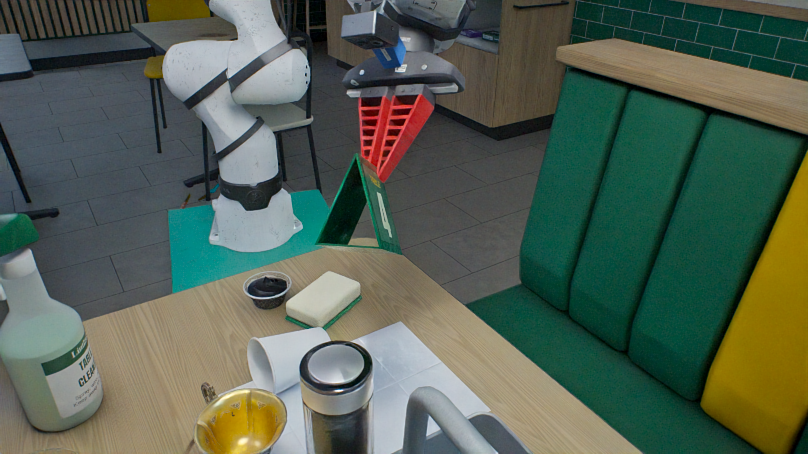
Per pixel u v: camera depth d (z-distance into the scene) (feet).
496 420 1.980
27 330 2.215
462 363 2.655
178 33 8.849
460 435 1.392
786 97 3.075
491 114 11.524
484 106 11.627
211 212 4.201
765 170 3.119
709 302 3.453
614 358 4.122
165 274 7.543
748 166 3.187
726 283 3.358
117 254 7.939
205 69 3.235
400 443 2.255
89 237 8.317
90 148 11.212
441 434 1.929
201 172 10.337
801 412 3.123
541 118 12.400
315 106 13.719
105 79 15.381
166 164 10.615
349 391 1.723
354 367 1.787
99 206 9.145
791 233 3.050
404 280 3.225
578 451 2.241
